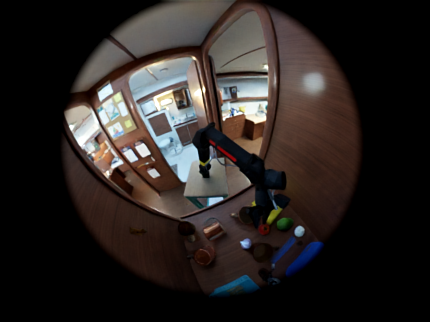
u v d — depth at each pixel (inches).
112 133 25.91
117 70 15.07
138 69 19.42
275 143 14.64
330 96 3.36
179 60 33.27
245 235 11.43
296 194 11.37
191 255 8.78
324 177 5.97
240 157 10.40
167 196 55.01
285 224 9.14
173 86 64.53
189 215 16.27
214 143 12.05
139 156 38.16
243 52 30.44
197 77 33.51
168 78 56.99
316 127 6.48
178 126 85.17
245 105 102.32
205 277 4.98
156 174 47.57
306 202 8.91
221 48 26.79
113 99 20.04
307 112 7.10
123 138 30.11
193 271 6.06
